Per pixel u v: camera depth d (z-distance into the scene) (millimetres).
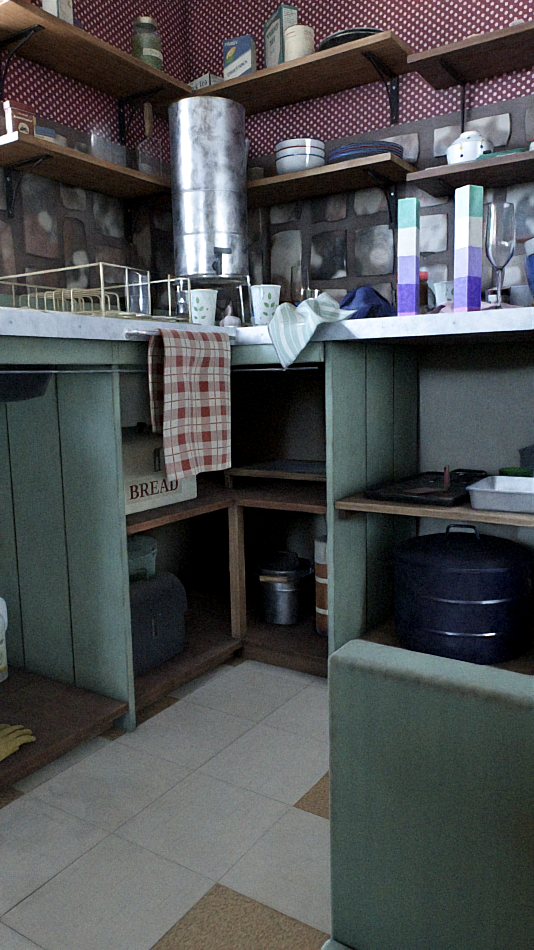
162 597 1767
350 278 2226
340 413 1715
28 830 1235
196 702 1708
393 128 2091
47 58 1904
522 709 166
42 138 1869
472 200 1449
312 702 1694
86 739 1532
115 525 1510
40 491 1631
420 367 2142
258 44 2304
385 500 1695
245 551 2595
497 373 2020
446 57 1793
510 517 1487
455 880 181
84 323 1354
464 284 1475
